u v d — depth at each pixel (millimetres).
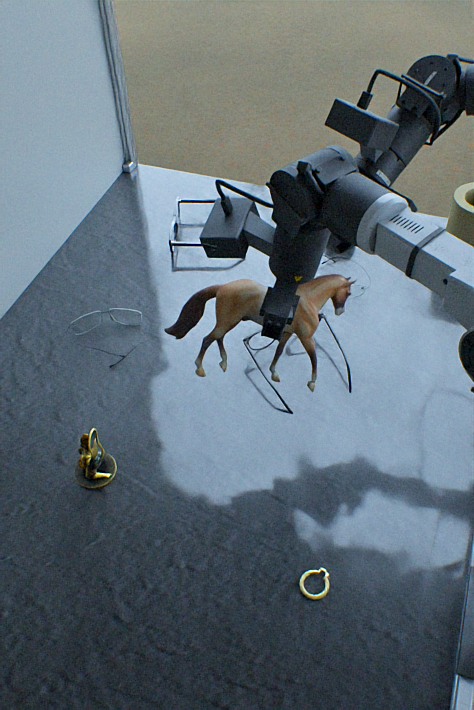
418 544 887
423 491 940
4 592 861
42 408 1060
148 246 1324
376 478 956
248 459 984
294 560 878
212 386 1079
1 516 934
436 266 563
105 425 1034
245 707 762
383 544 889
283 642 808
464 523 905
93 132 1350
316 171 637
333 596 844
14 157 1131
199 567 875
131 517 927
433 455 979
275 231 736
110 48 1323
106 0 1254
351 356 1113
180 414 1043
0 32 1030
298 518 918
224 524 915
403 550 882
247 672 787
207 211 1395
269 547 891
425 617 823
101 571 876
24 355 1138
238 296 819
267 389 1072
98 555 891
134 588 859
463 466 965
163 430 1024
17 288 1226
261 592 850
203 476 967
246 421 1030
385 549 884
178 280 1253
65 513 934
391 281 1233
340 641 807
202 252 1306
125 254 1309
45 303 1222
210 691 774
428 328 1151
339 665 789
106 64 1337
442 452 982
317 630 817
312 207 646
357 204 611
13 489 963
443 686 770
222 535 905
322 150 667
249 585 857
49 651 810
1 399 1075
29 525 923
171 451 998
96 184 1408
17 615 840
